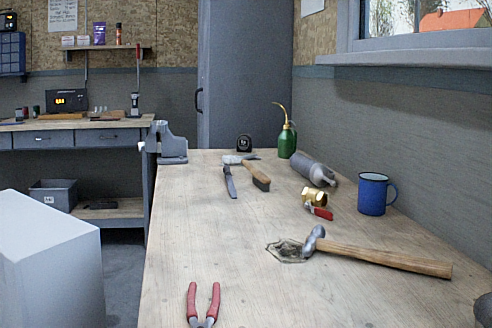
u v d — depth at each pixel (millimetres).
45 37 3280
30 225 1278
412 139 983
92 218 3108
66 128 2896
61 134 2947
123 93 3517
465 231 776
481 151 725
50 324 1137
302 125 1869
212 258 760
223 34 1897
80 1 3298
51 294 1137
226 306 601
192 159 1613
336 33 1448
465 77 758
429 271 678
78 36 3232
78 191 3570
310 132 1762
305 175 1334
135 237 3475
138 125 3011
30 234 1205
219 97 1943
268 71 1972
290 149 1667
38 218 1347
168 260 743
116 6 3376
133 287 2651
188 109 3664
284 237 867
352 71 1312
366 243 839
